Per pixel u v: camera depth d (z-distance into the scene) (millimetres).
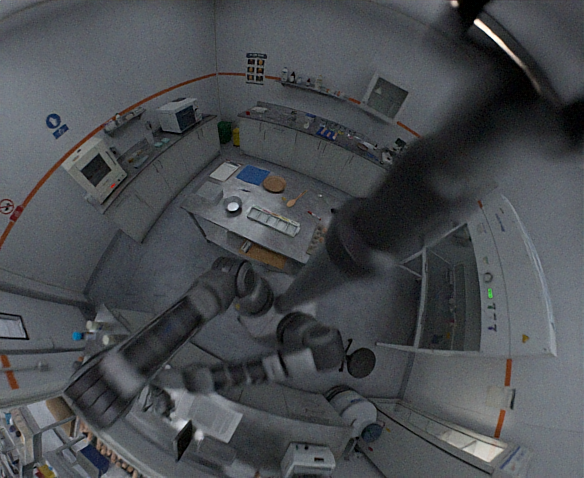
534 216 646
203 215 1219
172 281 1693
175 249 1864
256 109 2173
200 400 647
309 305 703
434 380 1222
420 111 1495
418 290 2376
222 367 411
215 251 1990
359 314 2028
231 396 795
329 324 1906
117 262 1525
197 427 542
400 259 92
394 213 62
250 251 1882
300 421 715
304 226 1362
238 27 987
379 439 849
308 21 878
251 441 581
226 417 634
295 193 1494
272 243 1245
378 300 2162
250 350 1601
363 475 539
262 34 1107
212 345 1520
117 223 1203
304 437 653
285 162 2711
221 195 1332
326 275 133
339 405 1158
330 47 1172
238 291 460
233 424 620
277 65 1570
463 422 568
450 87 972
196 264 1863
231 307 1761
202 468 345
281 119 2102
